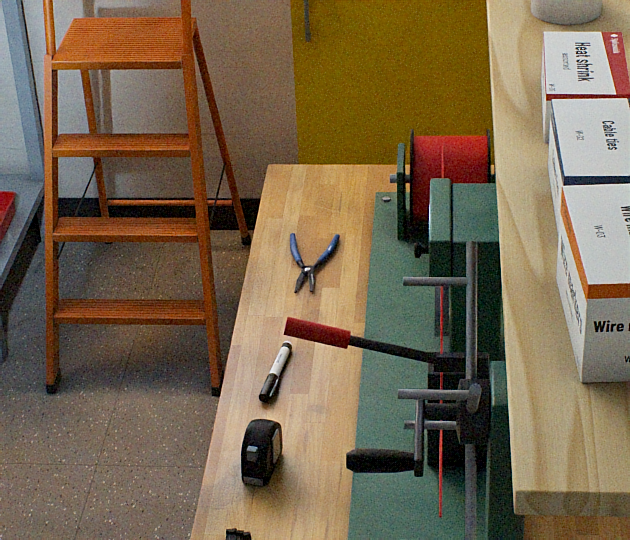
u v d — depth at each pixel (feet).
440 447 5.789
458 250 6.451
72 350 12.474
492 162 11.618
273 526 6.274
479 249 6.440
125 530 10.604
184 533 10.552
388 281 7.730
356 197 8.546
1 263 12.434
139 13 12.870
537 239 4.729
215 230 13.999
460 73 11.222
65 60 11.221
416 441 5.007
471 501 5.109
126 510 10.780
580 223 4.174
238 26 12.864
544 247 4.688
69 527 10.655
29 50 13.149
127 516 10.726
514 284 4.520
